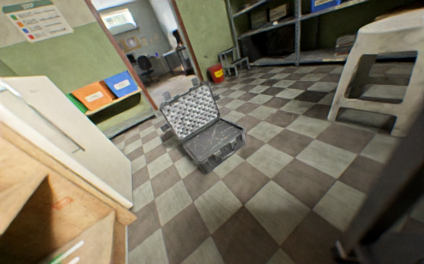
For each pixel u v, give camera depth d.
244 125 1.194
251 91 1.725
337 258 0.421
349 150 0.719
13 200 0.386
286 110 1.173
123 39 5.214
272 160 0.820
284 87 1.525
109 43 1.784
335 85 1.237
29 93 0.604
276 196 0.654
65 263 0.550
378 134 0.738
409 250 0.284
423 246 0.282
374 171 0.607
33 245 0.564
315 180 0.655
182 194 0.832
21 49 1.456
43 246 0.584
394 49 0.574
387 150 0.659
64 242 0.622
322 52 1.798
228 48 2.660
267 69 2.217
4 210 0.359
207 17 2.277
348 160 0.680
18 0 1.349
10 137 0.444
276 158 0.823
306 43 2.055
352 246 0.339
